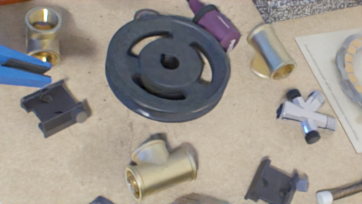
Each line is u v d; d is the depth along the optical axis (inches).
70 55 25.02
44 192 21.41
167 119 23.70
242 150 25.00
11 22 25.04
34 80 16.44
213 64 25.45
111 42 24.20
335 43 30.22
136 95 23.14
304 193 24.75
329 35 30.42
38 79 16.53
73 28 25.85
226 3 29.56
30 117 22.88
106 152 23.03
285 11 29.29
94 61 25.22
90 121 23.57
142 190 21.37
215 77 25.03
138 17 27.03
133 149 23.46
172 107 23.34
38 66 16.71
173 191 22.98
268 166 23.92
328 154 26.26
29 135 22.45
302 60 28.97
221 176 24.00
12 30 24.83
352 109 28.07
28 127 22.62
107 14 26.86
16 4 25.63
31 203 21.04
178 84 24.14
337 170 25.93
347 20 31.61
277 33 29.48
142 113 23.51
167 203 22.63
